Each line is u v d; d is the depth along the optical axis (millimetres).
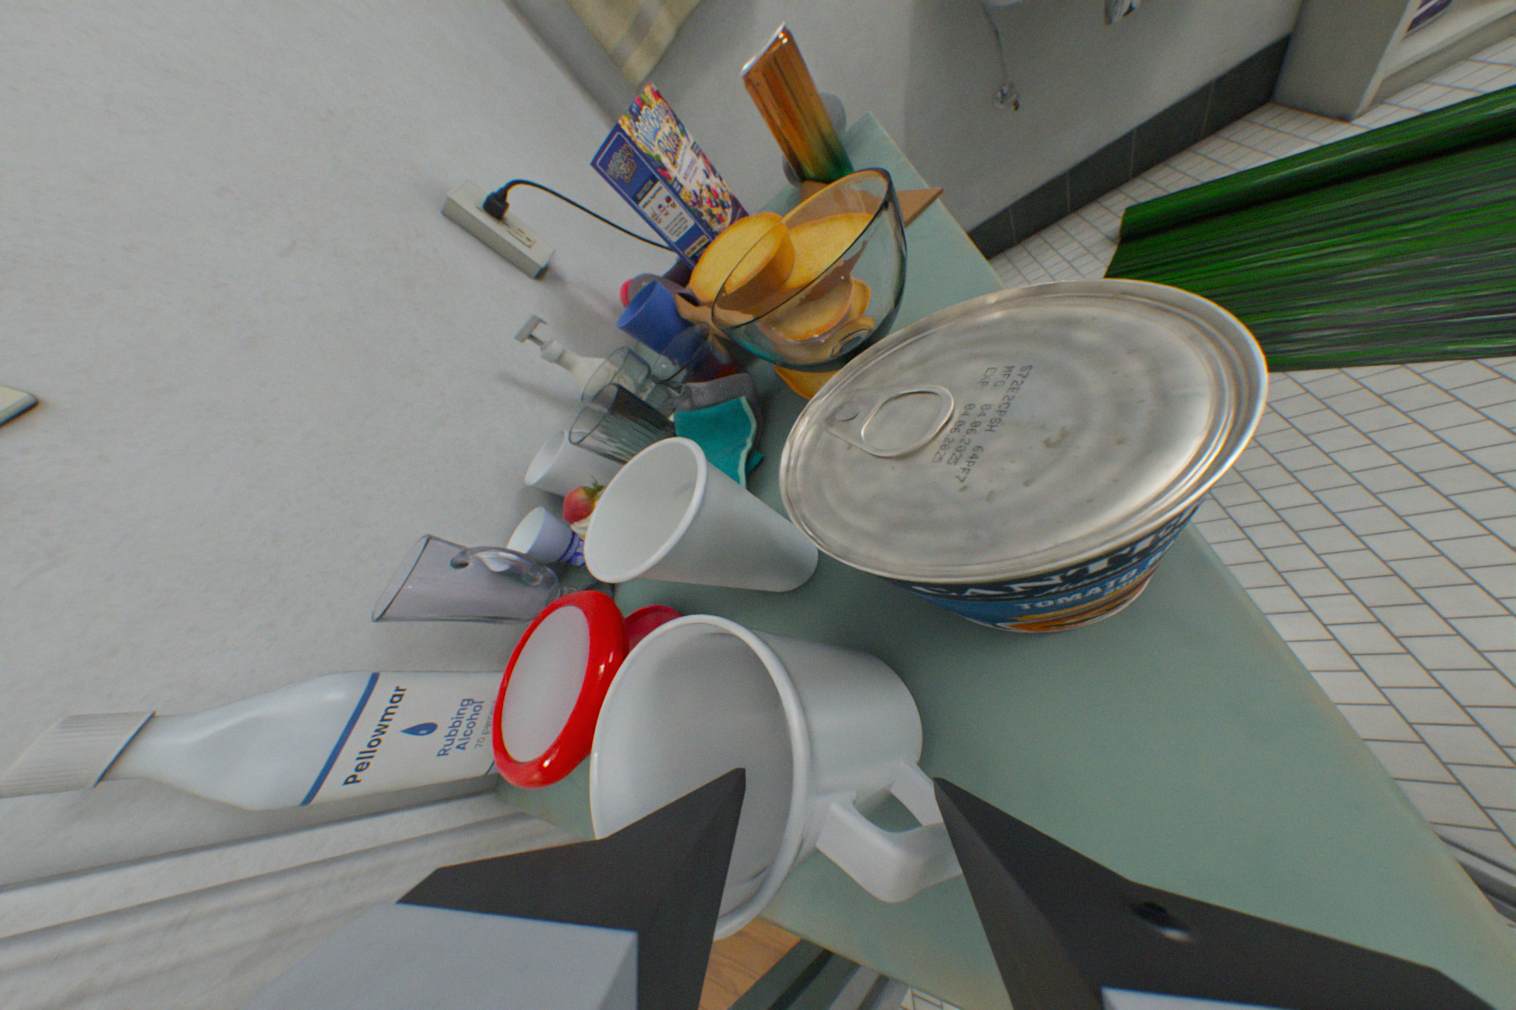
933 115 984
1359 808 88
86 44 299
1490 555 507
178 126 324
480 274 504
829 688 102
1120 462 59
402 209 452
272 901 223
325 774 206
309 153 395
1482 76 731
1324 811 91
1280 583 606
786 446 109
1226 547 660
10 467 216
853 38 864
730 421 307
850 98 954
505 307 516
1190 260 906
